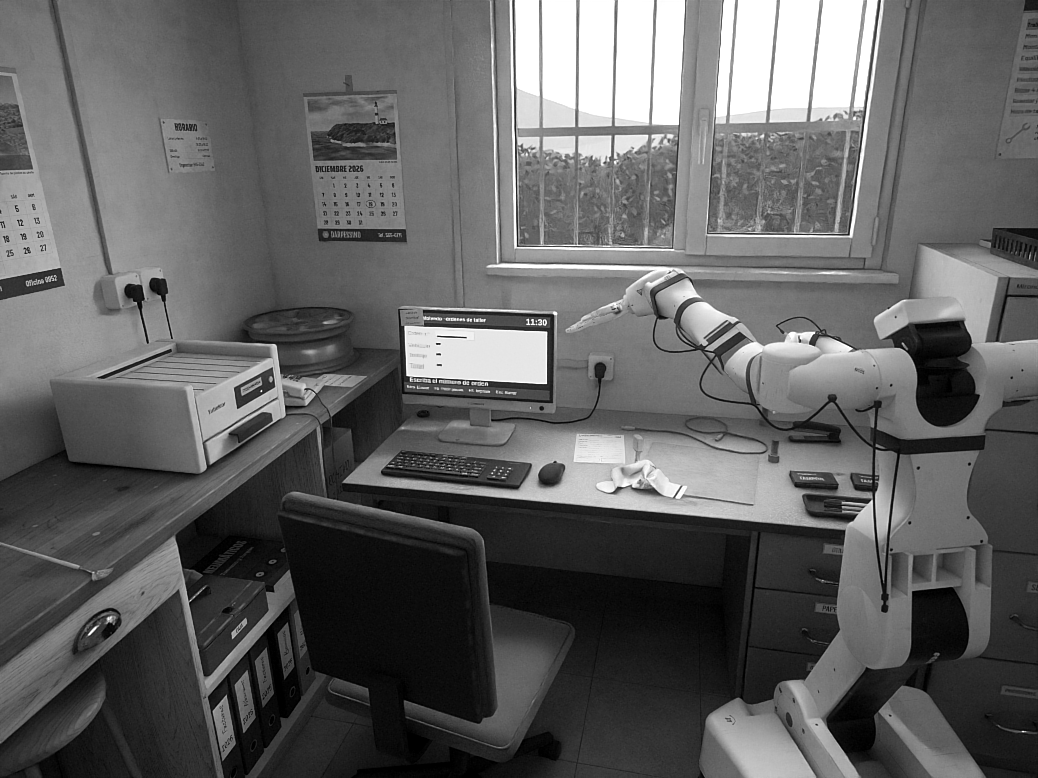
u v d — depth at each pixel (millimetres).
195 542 2131
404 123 2255
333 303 2517
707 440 2134
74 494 1469
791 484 1849
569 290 2309
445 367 2167
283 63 2280
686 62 2058
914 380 1121
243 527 2124
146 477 1541
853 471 1917
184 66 2036
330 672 1442
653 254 2256
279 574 1924
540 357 2090
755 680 1836
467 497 1829
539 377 2107
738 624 1885
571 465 1981
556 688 2170
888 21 1898
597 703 2109
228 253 2282
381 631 1325
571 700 2122
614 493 1817
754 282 2170
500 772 1881
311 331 2187
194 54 2074
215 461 1577
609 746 1957
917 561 1232
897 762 1434
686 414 2355
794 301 2162
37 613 1087
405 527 1234
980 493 1632
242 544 2075
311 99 2290
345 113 2280
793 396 1143
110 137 1790
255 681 1775
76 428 1568
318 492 2020
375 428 2603
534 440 2155
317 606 1372
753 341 1394
